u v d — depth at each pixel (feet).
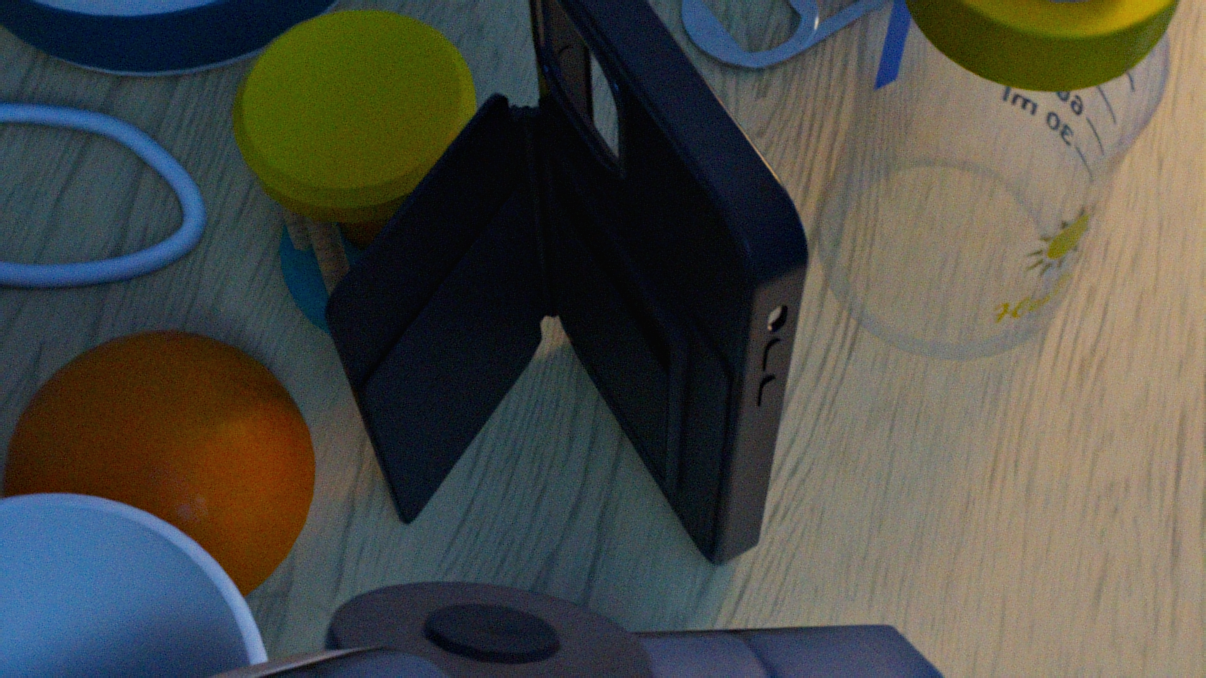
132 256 1.353
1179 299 1.346
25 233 1.387
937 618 1.222
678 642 0.276
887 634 0.300
